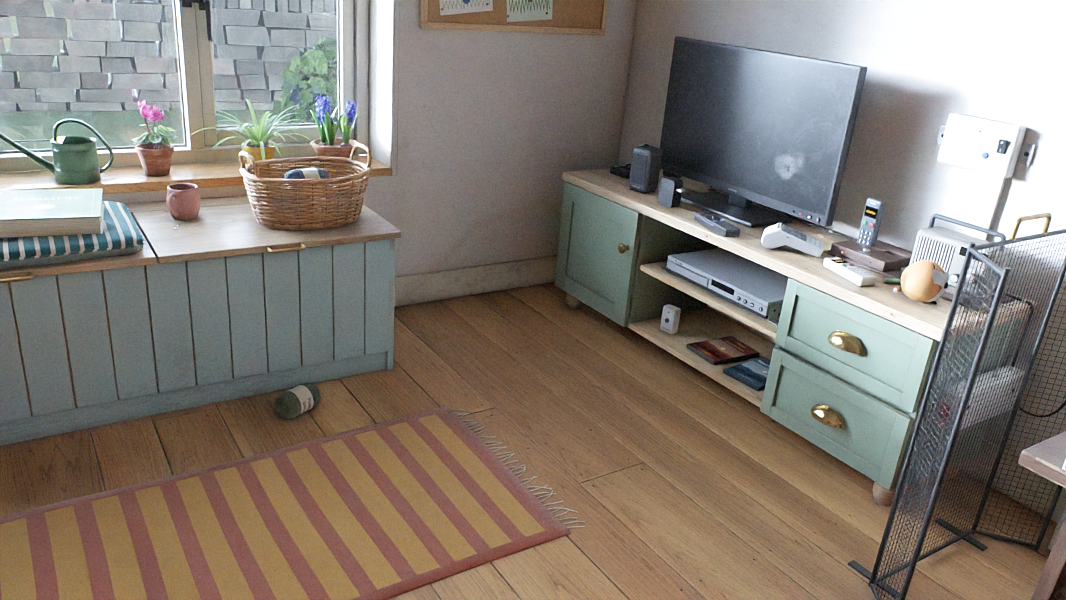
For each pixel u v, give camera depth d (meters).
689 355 2.576
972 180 2.129
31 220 1.907
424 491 1.959
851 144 2.416
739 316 2.360
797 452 2.273
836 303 2.037
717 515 1.972
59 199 2.039
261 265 2.181
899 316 1.894
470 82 2.849
